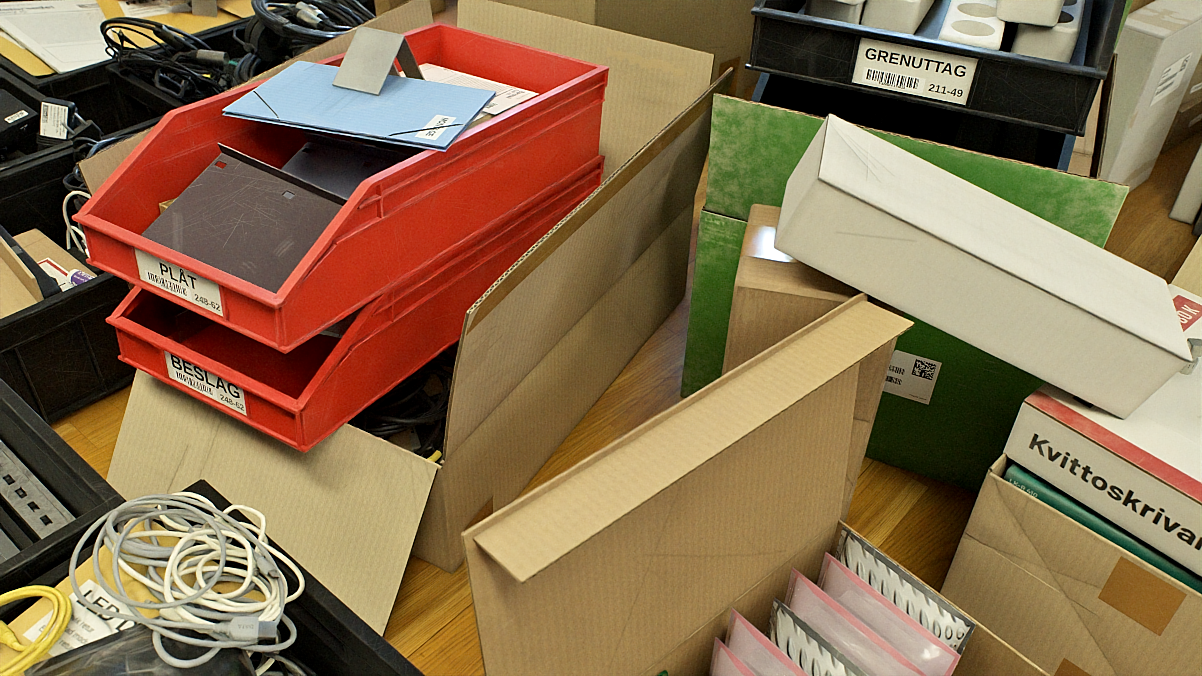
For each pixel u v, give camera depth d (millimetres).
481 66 1173
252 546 787
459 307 998
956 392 981
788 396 655
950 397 987
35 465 944
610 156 1235
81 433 1070
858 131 771
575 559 635
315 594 745
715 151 933
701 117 1057
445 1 2084
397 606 911
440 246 930
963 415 993
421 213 886
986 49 837
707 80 1133
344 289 827
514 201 1021
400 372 944
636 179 956
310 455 899
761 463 745
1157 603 734
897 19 985
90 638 686
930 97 879
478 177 947
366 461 877
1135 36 1329
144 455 973
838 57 892
